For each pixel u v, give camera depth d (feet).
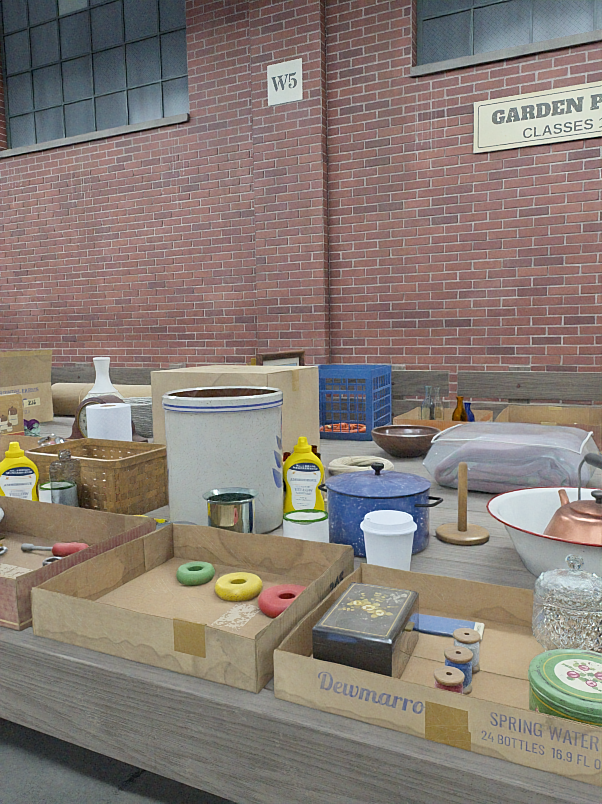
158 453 5.047
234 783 2.442
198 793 5.472
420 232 15.010
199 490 4.240
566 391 8.185
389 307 15.549
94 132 18.779
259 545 3.672
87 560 3.291
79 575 3.232
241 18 16.406
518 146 13.804
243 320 17.395
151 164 18.140
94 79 19.342
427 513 4.026
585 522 3.369
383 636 2.387
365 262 15.686
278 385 6.336
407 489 3.914
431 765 2.072
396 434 7.380
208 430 4.176
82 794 5.484
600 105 13.035
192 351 18.246
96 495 4.742
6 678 2.972
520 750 2.022
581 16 13.517
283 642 2.487
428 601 3.121
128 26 18.585
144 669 2.660
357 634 2.410
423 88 14.605
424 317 15.196
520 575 3.587
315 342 16.161
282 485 4.594
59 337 20.457
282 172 16.032
